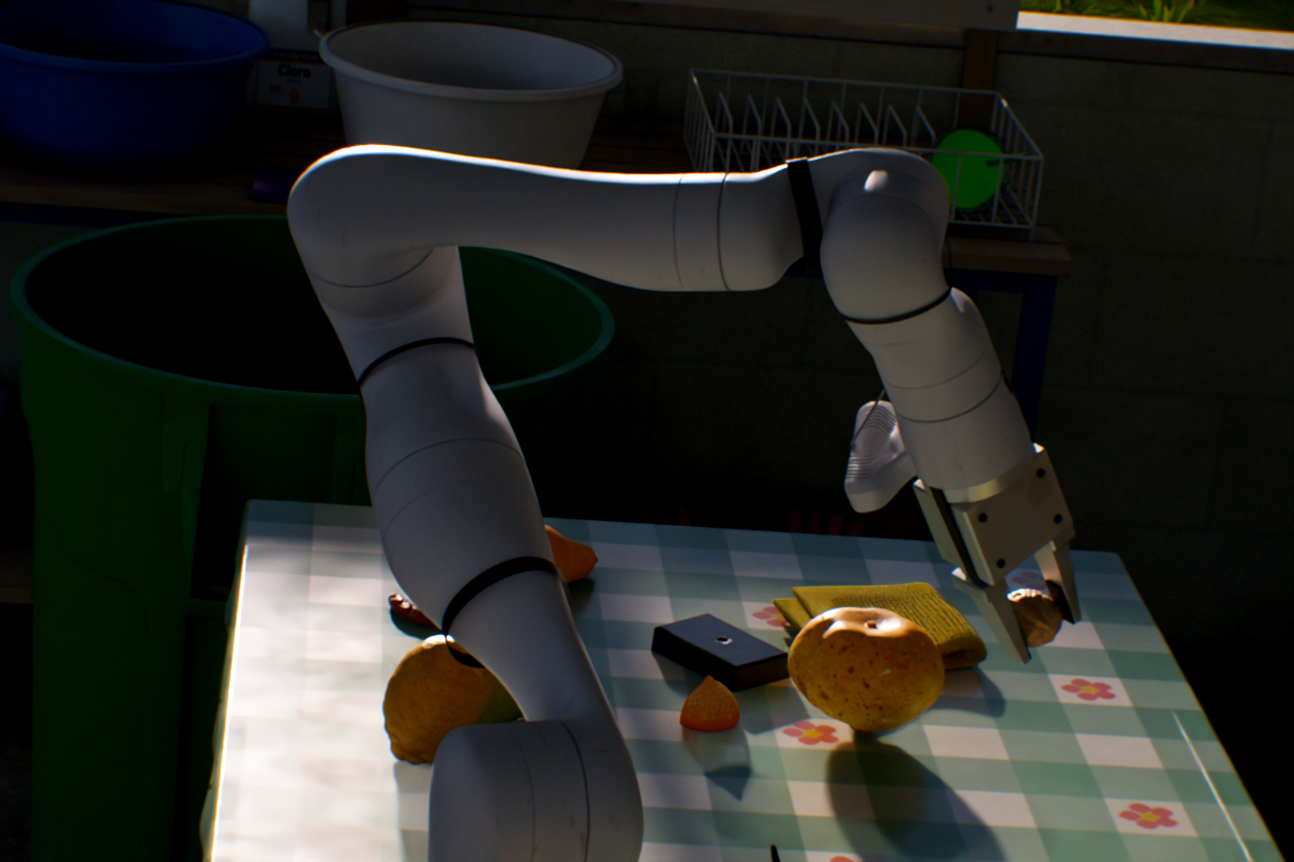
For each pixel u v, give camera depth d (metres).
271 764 2.571
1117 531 4.863
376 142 4.127
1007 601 2.162
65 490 3.429
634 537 3.090
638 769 2.624
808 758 2.673
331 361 3.882
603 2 4.548
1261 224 4.723
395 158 2.072
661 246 2.026
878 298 1.999
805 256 2.029
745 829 2.542
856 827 2.563
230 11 4.521
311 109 4.393
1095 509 4.849
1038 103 4.642
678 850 2.499
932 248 1.992
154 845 3.484
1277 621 4.928
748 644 2.820
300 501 3.327
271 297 3.865
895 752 2.699
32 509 4.465
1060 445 4.812
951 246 4.143
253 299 3.860
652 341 4.718
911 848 2.538
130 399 3.334
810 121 4.628
